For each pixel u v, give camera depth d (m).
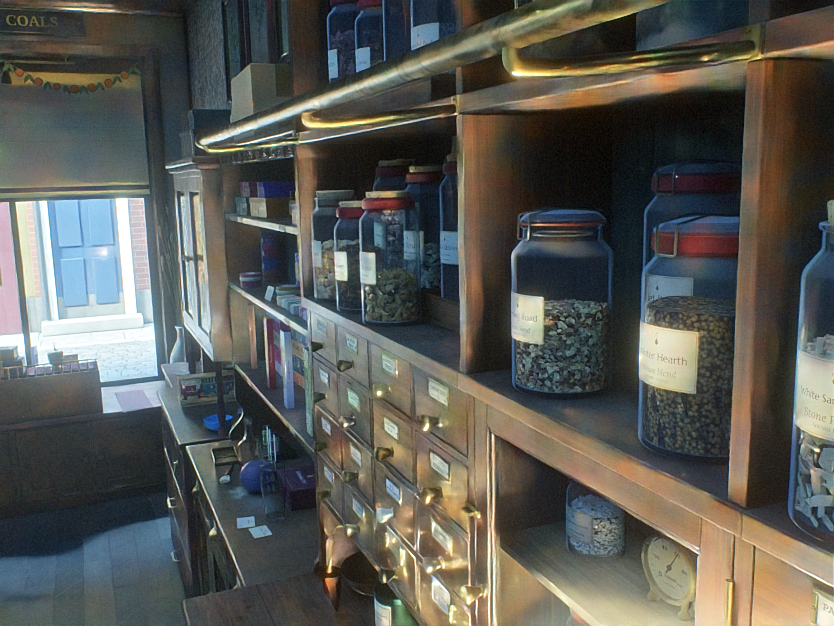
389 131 1.334
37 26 4.526
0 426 4.356
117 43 4.717
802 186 0.588
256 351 2.898
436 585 1.232
